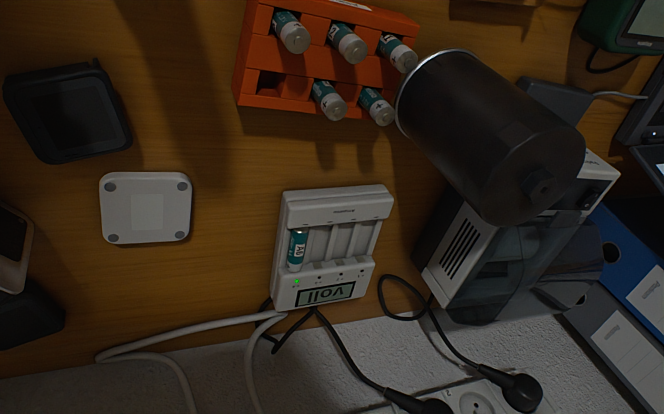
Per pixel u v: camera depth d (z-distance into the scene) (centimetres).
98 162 29.8
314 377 48.0
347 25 28.2
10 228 28.3
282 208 37.2
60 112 25.1
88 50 25.2
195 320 44.1
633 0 32.2
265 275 43.5
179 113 29.6
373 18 27.4
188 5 25.5
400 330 56.0
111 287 37.4
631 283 51.8
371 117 32.3
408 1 30.2
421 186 43.1
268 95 28.5
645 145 47.8
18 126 24.9
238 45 27.9
